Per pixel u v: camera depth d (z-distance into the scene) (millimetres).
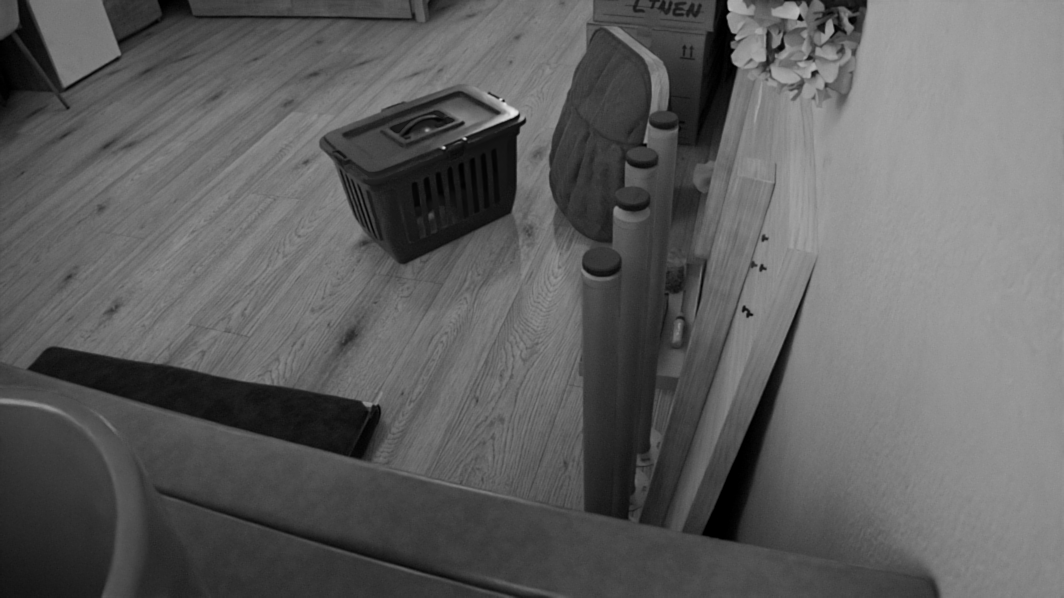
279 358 1614
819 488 371
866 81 407
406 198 1727
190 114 2692
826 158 548
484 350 1610
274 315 1732
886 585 175
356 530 196
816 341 468
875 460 267
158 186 2263
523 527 195
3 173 2429
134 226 2082
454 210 2052
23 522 134
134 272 1899
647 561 185
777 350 593
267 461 215
